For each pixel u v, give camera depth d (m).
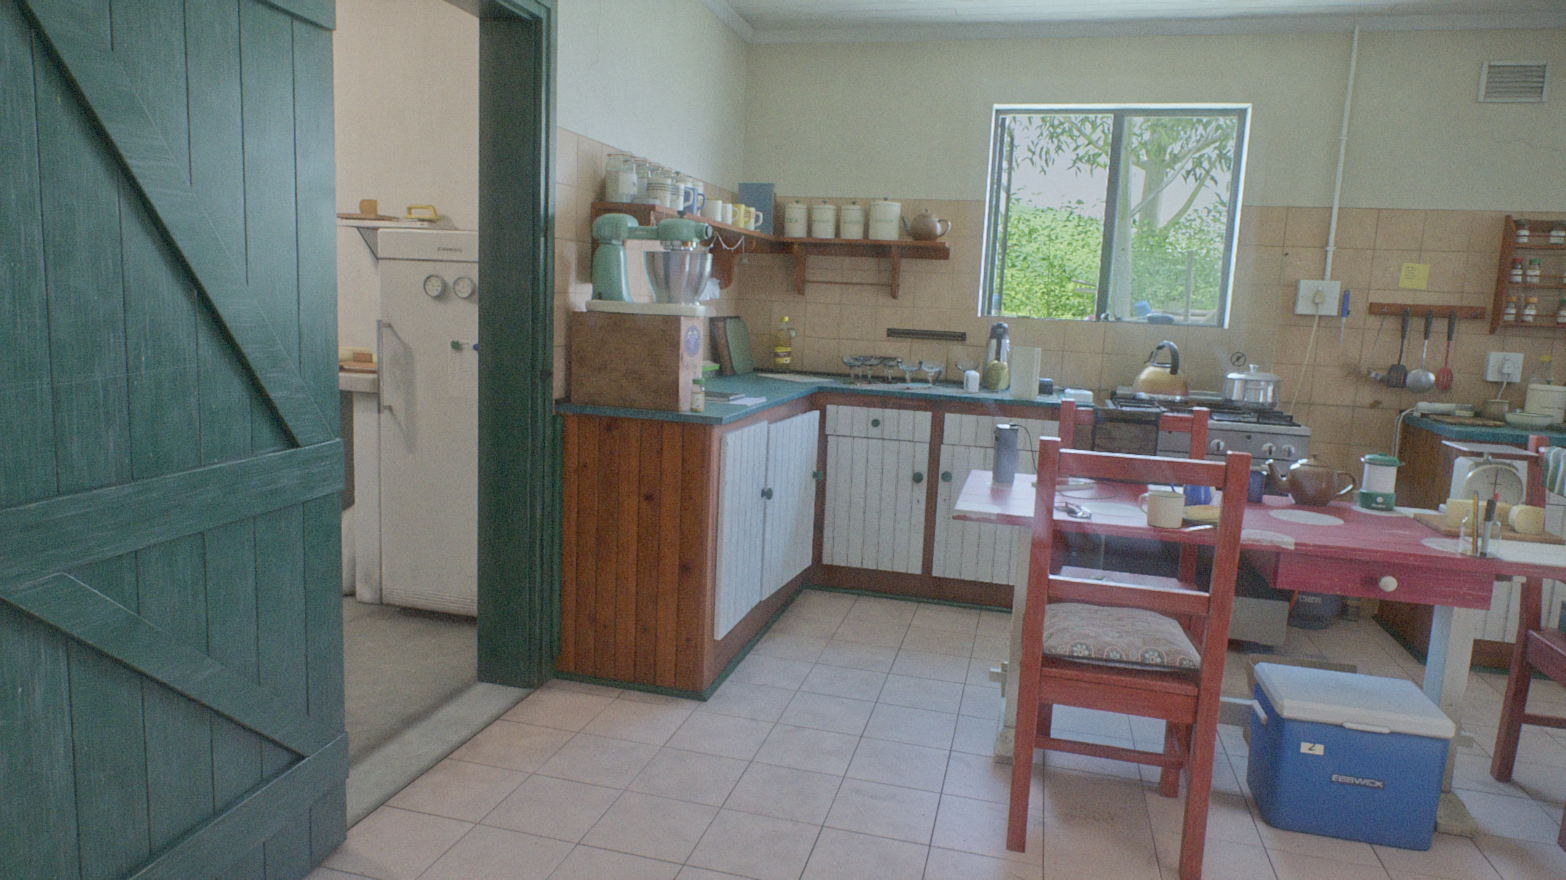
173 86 1.584
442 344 3.510
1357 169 4.071
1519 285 3.903
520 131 2.865
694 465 2.994
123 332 1.524
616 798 2.455
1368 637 3.993
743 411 3.134
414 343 3.539
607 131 3.288
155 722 1.639
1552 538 2.436
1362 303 4.125
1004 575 4.070
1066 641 2.272
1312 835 2.431
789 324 4.764
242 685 1.810
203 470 1.678
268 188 1.811
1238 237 4.214
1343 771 2.391
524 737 2.762
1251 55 4.119
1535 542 2.445
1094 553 4.272
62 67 1.382
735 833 2.319
